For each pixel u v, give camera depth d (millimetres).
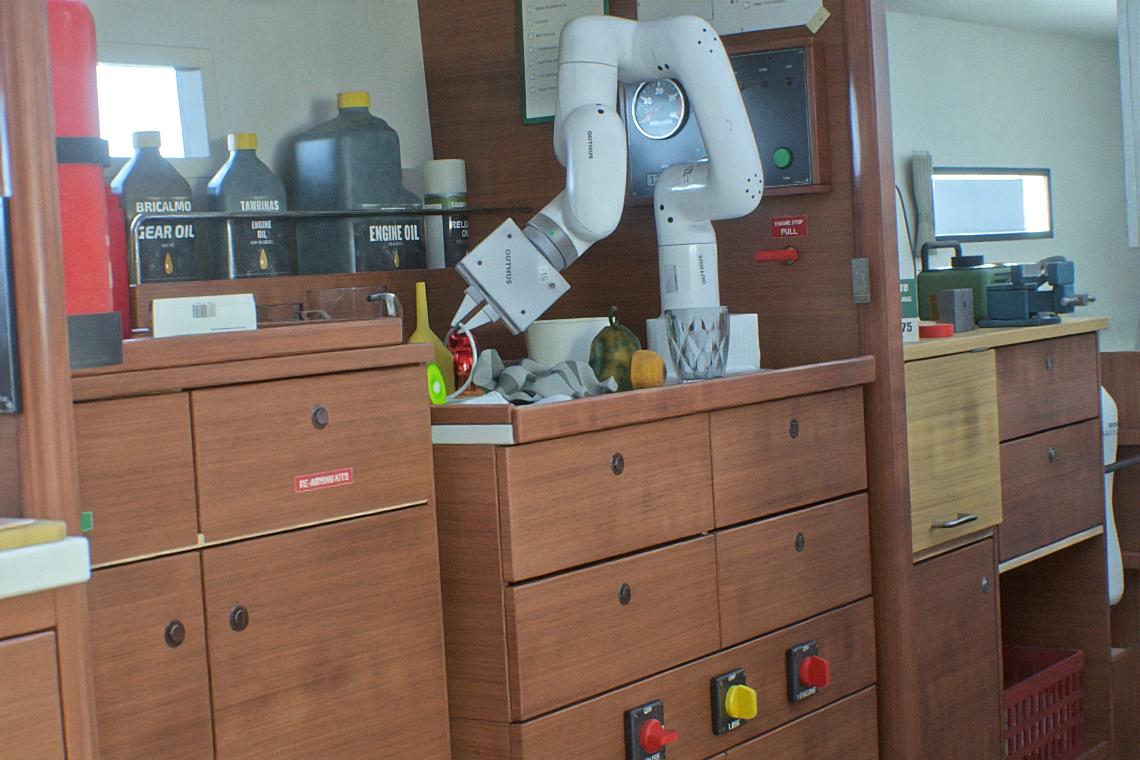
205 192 2731
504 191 3162
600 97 2613
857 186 2797
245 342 1905
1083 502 3586
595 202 2559
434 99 3228
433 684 2145
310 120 3011
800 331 2881
